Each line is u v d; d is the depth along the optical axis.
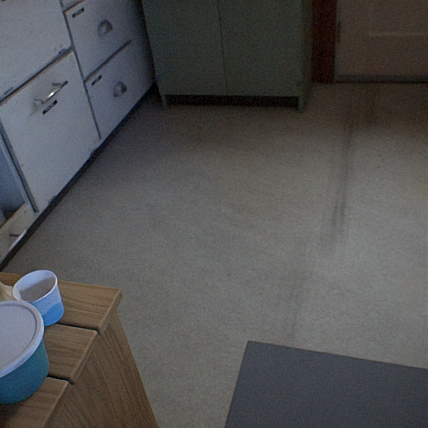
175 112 2.312
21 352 0.617
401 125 1.985
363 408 1.060
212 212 1.673
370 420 1.038
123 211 1.736
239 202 1.701
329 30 2.217
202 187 1.798
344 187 1.700
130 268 1.500
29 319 0.659
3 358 0.613
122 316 1.351
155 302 1.378
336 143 1.933
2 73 1.378
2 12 1.359
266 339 1.236
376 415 1.045
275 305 1.320
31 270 1.544
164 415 1.105
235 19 1.976
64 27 1.637
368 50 2.242
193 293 1.388
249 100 2.258
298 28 1.930
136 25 2.171
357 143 1.915
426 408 1.044
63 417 0.699
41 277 0.771
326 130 2.021
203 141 2.065
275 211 1.639
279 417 1.066
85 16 1.750
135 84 2.168
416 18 2.117
